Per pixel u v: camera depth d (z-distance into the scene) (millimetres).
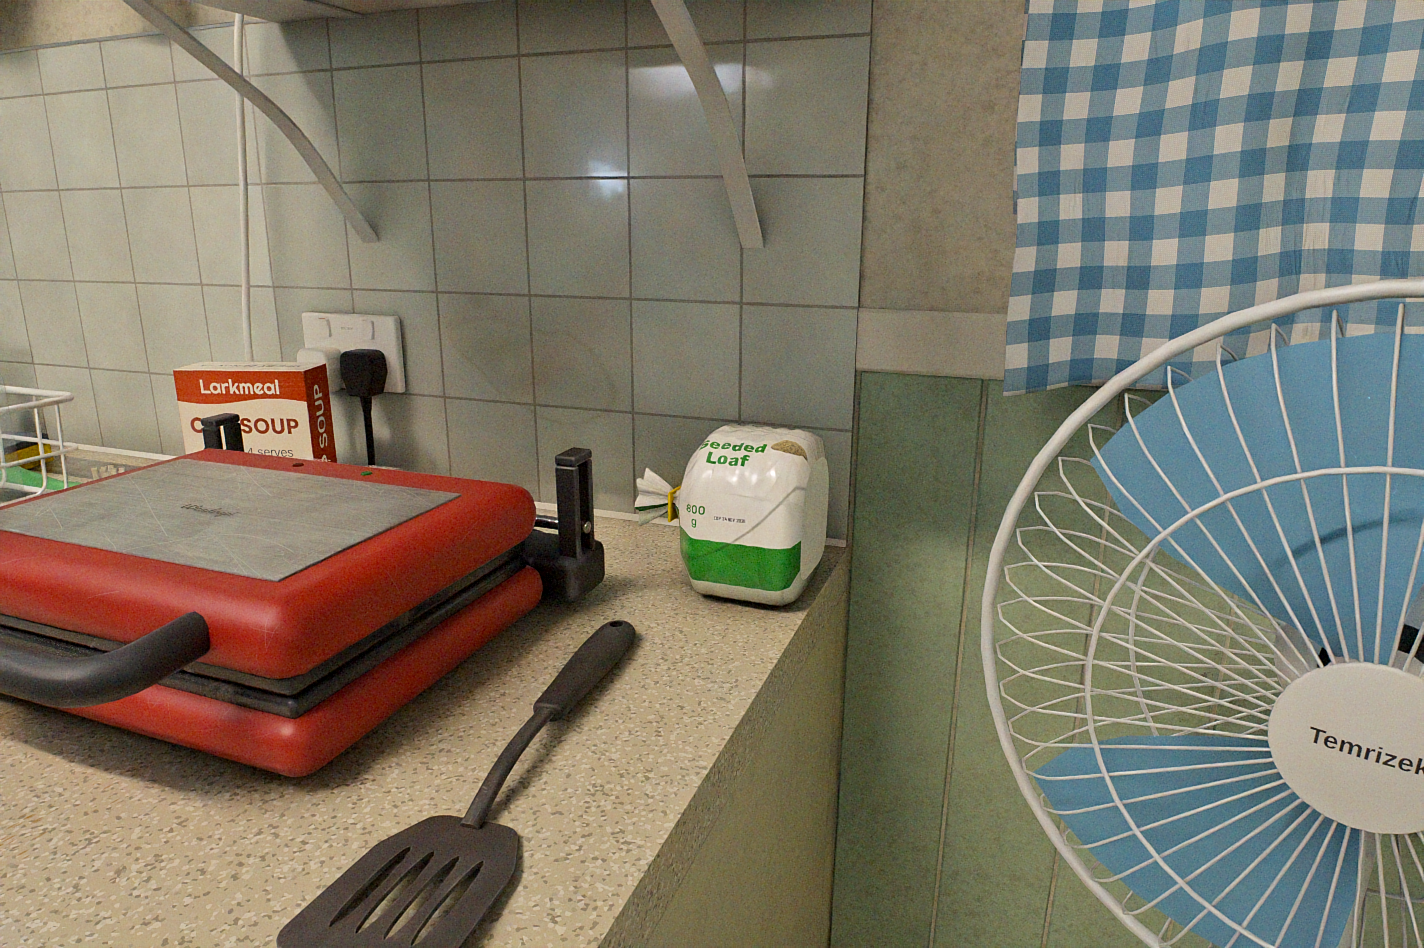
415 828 399
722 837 488
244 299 862
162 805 417
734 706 511
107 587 431
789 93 681
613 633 564
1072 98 565
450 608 526
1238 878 432
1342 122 521
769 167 701
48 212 981
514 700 515
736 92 694
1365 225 526
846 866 855
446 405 864
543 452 841
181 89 874
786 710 604
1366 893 466
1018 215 579
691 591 669
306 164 847
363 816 413
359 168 828
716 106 611
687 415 781
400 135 804
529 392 829
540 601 649
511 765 429
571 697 489
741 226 705
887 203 688
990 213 665
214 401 781
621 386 795
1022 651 741
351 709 440
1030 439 694
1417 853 674
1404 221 514
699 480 620
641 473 811
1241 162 530
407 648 489
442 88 778
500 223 793
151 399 1001
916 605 762
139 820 406
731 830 504
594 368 799
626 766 454
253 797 424
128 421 1023
